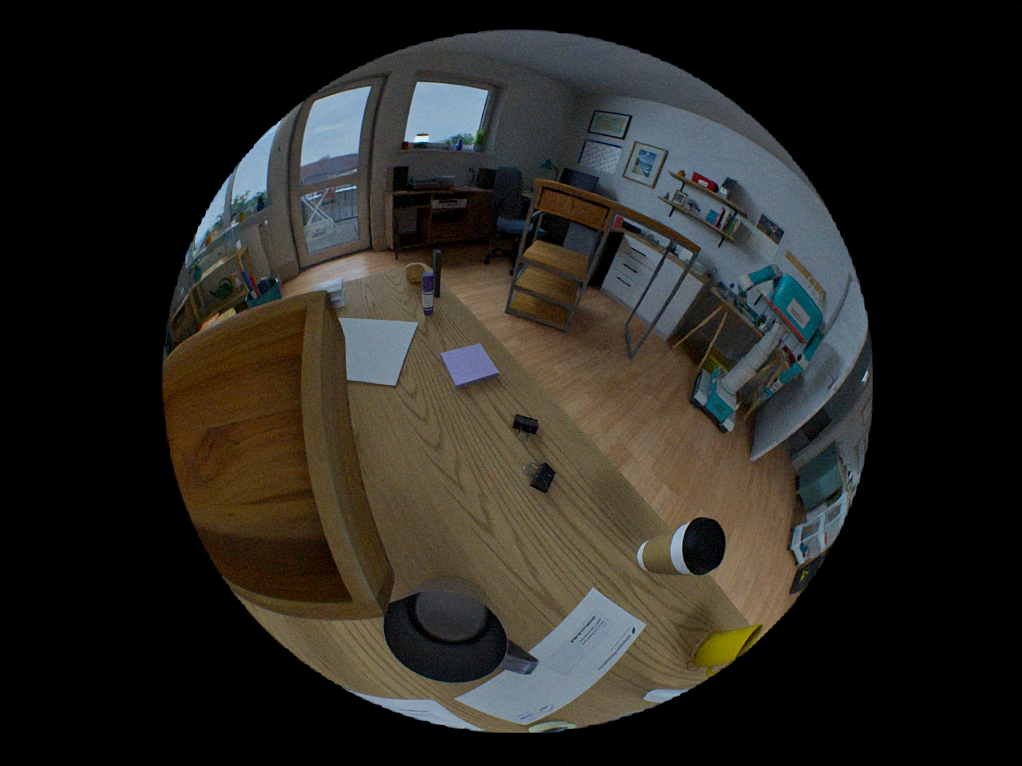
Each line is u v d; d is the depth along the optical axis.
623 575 0.213
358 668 0.071
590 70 0.793
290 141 0.577
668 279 1.777
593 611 0.180
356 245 2.032
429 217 1.910
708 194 1.359
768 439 1.245
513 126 1.758
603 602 0.188
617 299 2.341
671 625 0.159
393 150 1.383
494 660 0.089
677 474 1.162
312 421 0.071
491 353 0.404
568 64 0.762
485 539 0.224
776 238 1.035
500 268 2.274
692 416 1.506
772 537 0.874
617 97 1.258
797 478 1.313
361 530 0.077
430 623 0.147
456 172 1.972
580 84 1.220
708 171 1.227
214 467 0.056
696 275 1.552
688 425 1.437
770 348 1.058
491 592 0.186
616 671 0.117
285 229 1.239
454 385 0.345
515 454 0.299
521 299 1.821
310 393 0.074
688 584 0.201
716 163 1.098
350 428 0.111
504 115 1.582
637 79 0.671
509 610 0.175
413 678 0.089
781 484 1.229
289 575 0.059
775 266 0.815
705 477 1.177
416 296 0.470
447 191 1.774
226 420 0.072
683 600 0.184
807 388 0.993
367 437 0.265
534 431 0.318
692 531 0.165
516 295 1.922
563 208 1.121
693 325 2.184
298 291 1.503
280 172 0.756
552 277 1.785
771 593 0.510
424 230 2.093
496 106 1.510
